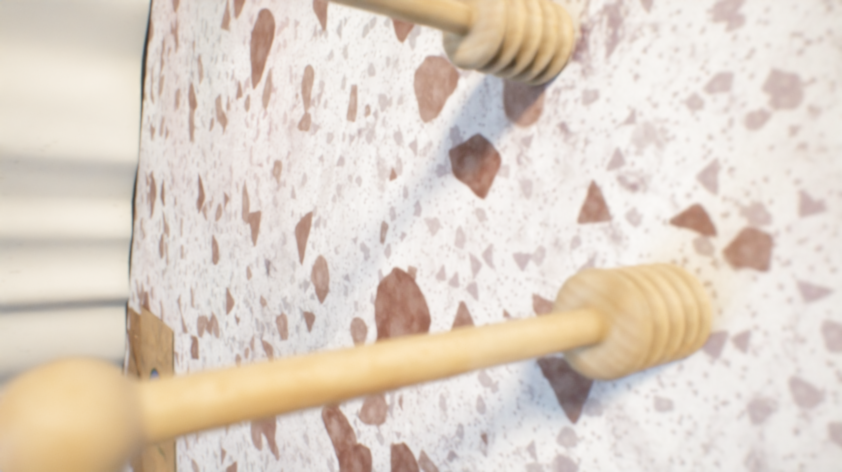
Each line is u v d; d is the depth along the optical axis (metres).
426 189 0.176
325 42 0.229
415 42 0.179
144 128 0.543
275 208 0.276
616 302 0.092
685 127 0.108
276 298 0.279
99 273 0.623
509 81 0.146
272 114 0.277
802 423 0.093
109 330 0.662
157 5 0.486
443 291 0.171
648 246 0.115
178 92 0.430
